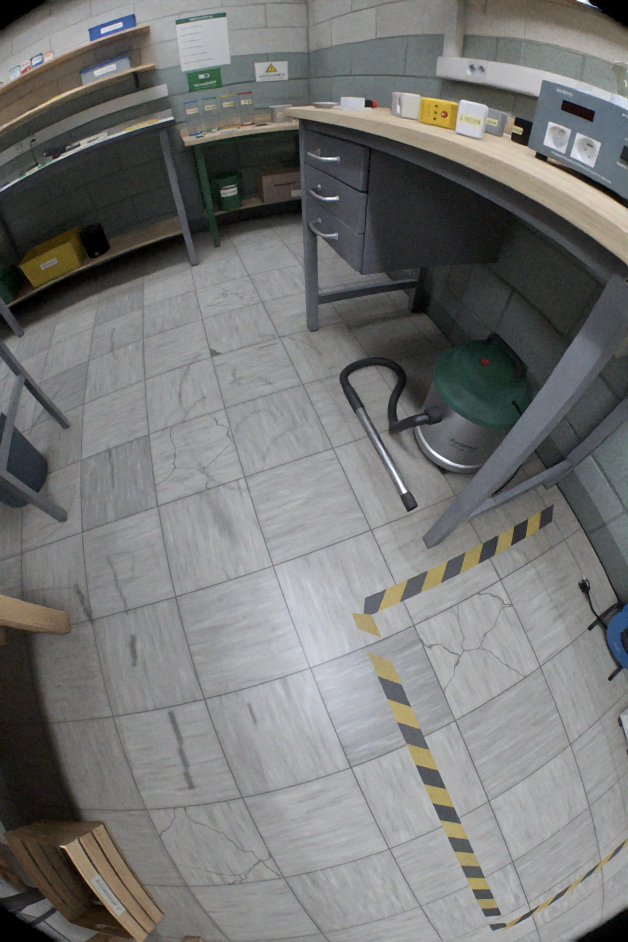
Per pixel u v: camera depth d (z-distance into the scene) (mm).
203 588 902
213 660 804
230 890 437
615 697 663
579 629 794
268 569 930
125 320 1527
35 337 1547
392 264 802
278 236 1924
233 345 1377
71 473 1088
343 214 716
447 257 825
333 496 1036
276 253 1793
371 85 932
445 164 366
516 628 819
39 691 708
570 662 748
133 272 1800
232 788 627
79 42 493
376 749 684
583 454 827
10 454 880
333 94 1196
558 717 670
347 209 687
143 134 1004
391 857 507
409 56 652
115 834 500
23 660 750
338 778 646
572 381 336
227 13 696
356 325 1428
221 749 683
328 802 610
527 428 441
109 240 1747
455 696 742
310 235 1013
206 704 744
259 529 988
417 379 1267
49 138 977
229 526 993
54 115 882
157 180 1603
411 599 881
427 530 977
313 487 1052
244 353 1350
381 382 1259
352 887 453
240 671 792
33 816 459
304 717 733
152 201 1715
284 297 1546
